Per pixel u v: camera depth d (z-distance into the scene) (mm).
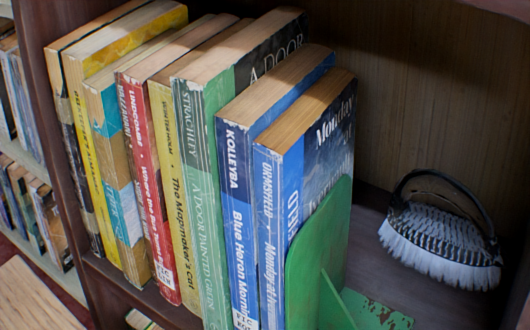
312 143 366
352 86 410
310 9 576
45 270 1014
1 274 427
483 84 491
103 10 492
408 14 509
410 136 571
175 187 414
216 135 355
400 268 524
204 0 627
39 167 811
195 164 369
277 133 347
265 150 335
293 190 357
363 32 550
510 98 479
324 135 382
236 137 343
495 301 479
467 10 468
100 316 600
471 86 501
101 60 431
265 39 385
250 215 371
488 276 489
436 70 517
